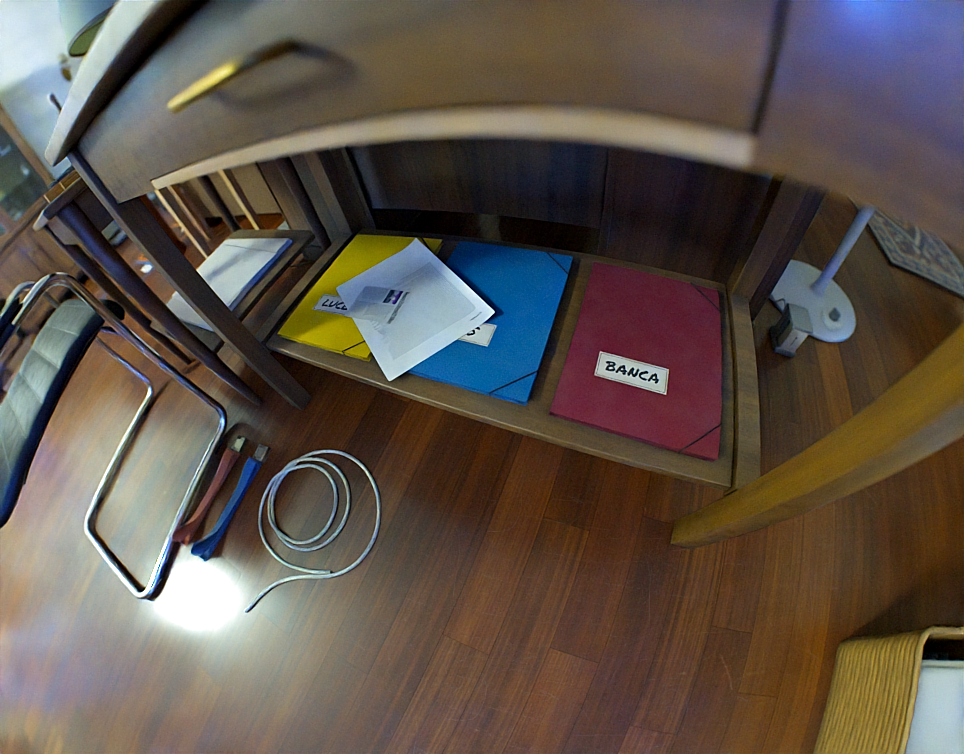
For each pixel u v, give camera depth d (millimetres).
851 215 897
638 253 674
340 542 622
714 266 603
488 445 691
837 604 342
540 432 460
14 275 1470
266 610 553
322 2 94
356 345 598
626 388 459
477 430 715
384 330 604
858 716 174
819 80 55
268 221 1543
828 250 812
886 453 133
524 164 635
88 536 664
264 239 929
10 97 1055
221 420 809
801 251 831
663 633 427
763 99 73
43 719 317
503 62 100
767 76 67
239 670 478
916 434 109
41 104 1336
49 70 1251
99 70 112
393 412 776
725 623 405
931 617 224
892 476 417
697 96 81
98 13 250
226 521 670
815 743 214
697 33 65
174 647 504
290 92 137
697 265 623
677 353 473
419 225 1141
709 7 57
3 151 1193
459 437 713
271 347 664
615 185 579
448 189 762
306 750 383
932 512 331
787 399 595
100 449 892
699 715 327
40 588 585
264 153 182
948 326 524
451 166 705
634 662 412
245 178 1309
